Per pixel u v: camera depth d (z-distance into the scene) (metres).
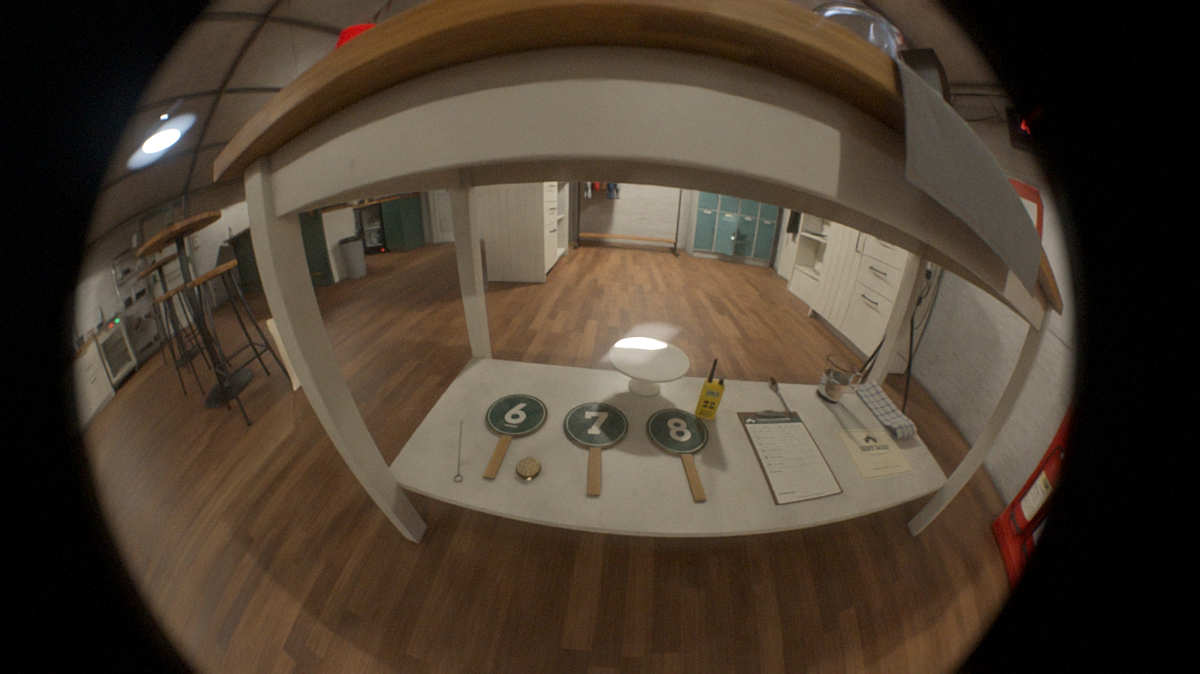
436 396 1.163
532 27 0.113
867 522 0.545
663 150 0.174
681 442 0.685
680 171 0.665
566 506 0.544
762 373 1.329
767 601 0.452
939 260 0.463
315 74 0.107
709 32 0.100
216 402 0.874
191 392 0.887
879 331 1.209
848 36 0.056
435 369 1.338
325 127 0.179
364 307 2.082
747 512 0.500
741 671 0.311
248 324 1.880
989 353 0.503
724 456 0.643
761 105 0.140
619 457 0.658
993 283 0.108
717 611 0.463
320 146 0.189
